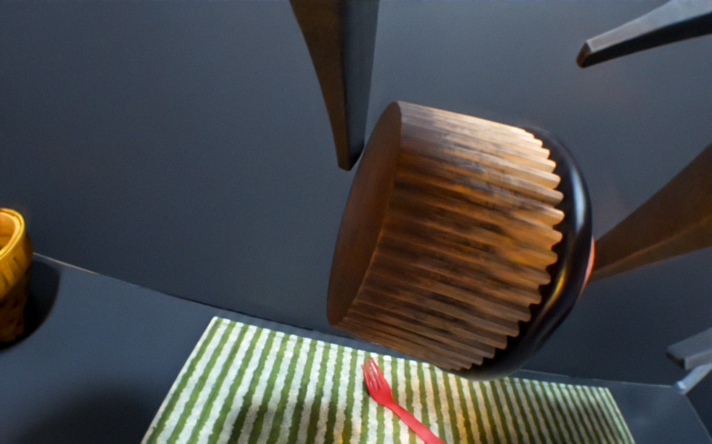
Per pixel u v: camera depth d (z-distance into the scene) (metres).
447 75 0.210
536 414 0.323
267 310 0.378
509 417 0.317
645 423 0.322
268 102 0.238
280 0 0.191
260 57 0.218
